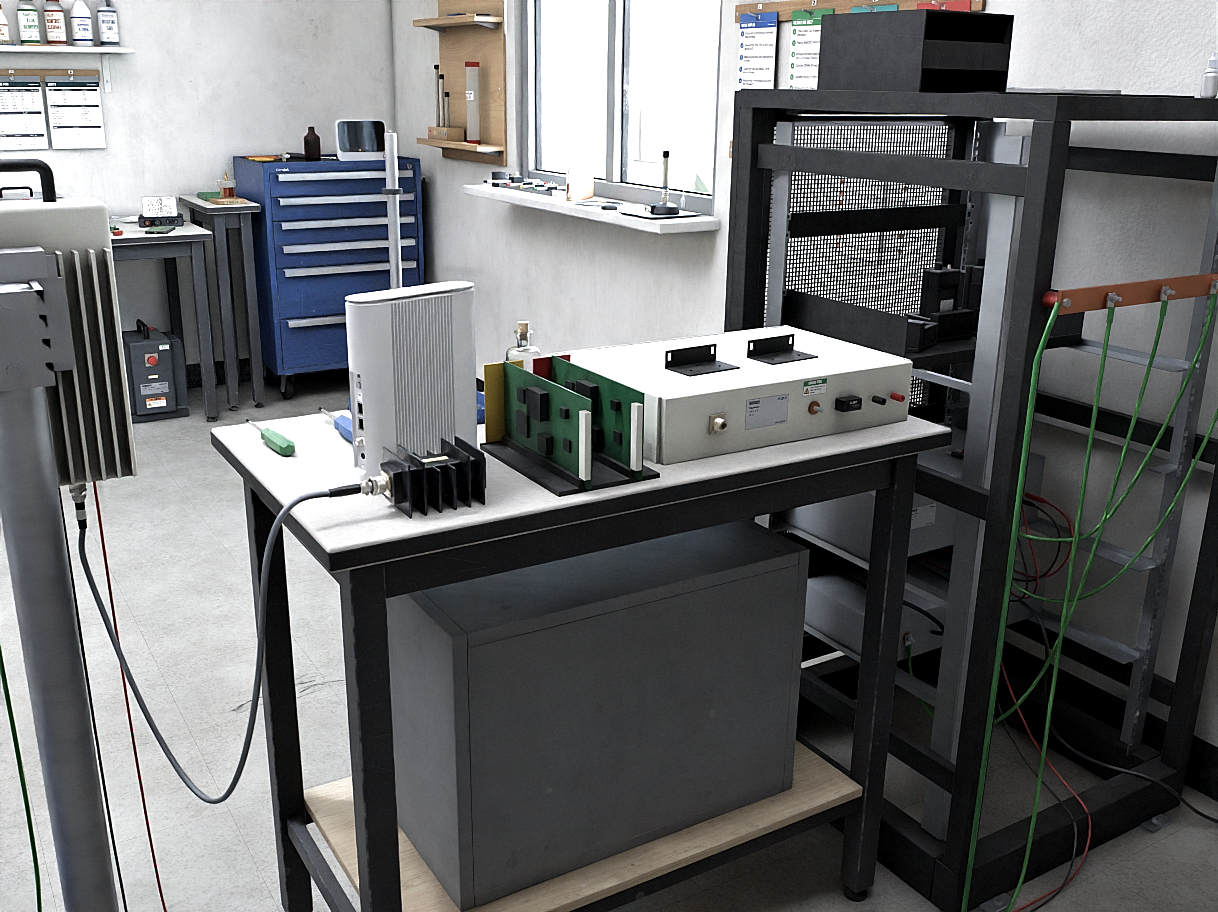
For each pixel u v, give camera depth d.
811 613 2.152
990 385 1.656
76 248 1.273
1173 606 2.173
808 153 1.877
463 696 1.422
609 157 3.670
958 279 2.068
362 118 4.980
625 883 1.582
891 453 1.575
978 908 1.858
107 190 4.530
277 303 4.541
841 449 1.528
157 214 4.317
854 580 2.134
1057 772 2.233
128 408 1.317
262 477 1.388
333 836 1.662
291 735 1.695
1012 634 2.519
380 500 1.318
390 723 1.309
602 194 3.739
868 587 1.724
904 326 1.841
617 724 1.567
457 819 1.470
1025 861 1.804
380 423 1.346
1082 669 2.373
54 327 1.243
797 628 1.701
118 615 2.827
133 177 4.567
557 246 3.990
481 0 4.177
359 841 1.359
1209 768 2.152
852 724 1.996
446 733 1.456
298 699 2.459
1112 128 2.134
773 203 2.002
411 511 1.262
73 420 1.318
